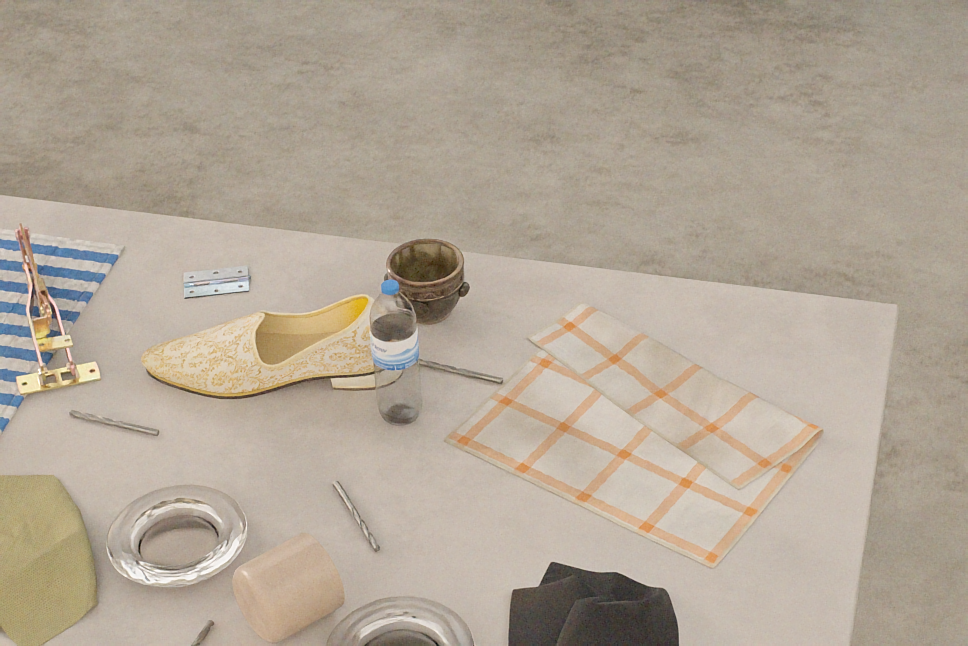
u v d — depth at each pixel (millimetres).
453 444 1996
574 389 2055
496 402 2045
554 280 2209
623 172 3707
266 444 2012
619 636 1751
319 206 3667
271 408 2057
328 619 1815
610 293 2185
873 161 3696
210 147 3846
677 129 3816
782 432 1980
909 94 3875
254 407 2060
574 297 2182
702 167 3708
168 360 2081
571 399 2043
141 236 2316
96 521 1934
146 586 1860
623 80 3969
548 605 1797
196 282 2230
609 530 1889
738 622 1787
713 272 3446
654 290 2185
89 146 3870
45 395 2092
